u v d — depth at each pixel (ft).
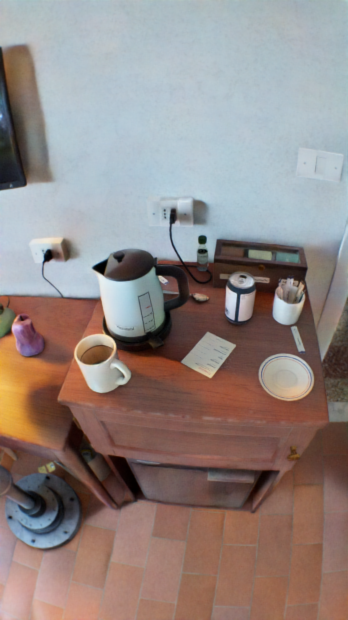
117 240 3.197
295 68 1.807
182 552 3.761
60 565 3.557
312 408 2.007
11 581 3.248
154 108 2.231
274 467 2.578
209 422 2.044
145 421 2.224
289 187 2.555
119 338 2.418
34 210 3.036
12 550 3.635
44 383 2.923
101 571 3.538
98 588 3.343
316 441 4.836
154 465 3.067
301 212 2.698
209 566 3.585
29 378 2.966
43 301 3.755
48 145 2.523
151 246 3.199
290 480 4.421
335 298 3.252
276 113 2.116
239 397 2.113
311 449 4.747
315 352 2.333
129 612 3.083
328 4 1.309
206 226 2.961
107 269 2.145
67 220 3.090
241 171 2.532
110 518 4.146
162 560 3.680
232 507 4.047
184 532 3.981
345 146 2.177
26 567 3.463
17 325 2.959
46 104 2.232
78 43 1.820
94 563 3.624
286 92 1.971
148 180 2.707
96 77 2.054
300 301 2.431
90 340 2.154
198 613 3.063
